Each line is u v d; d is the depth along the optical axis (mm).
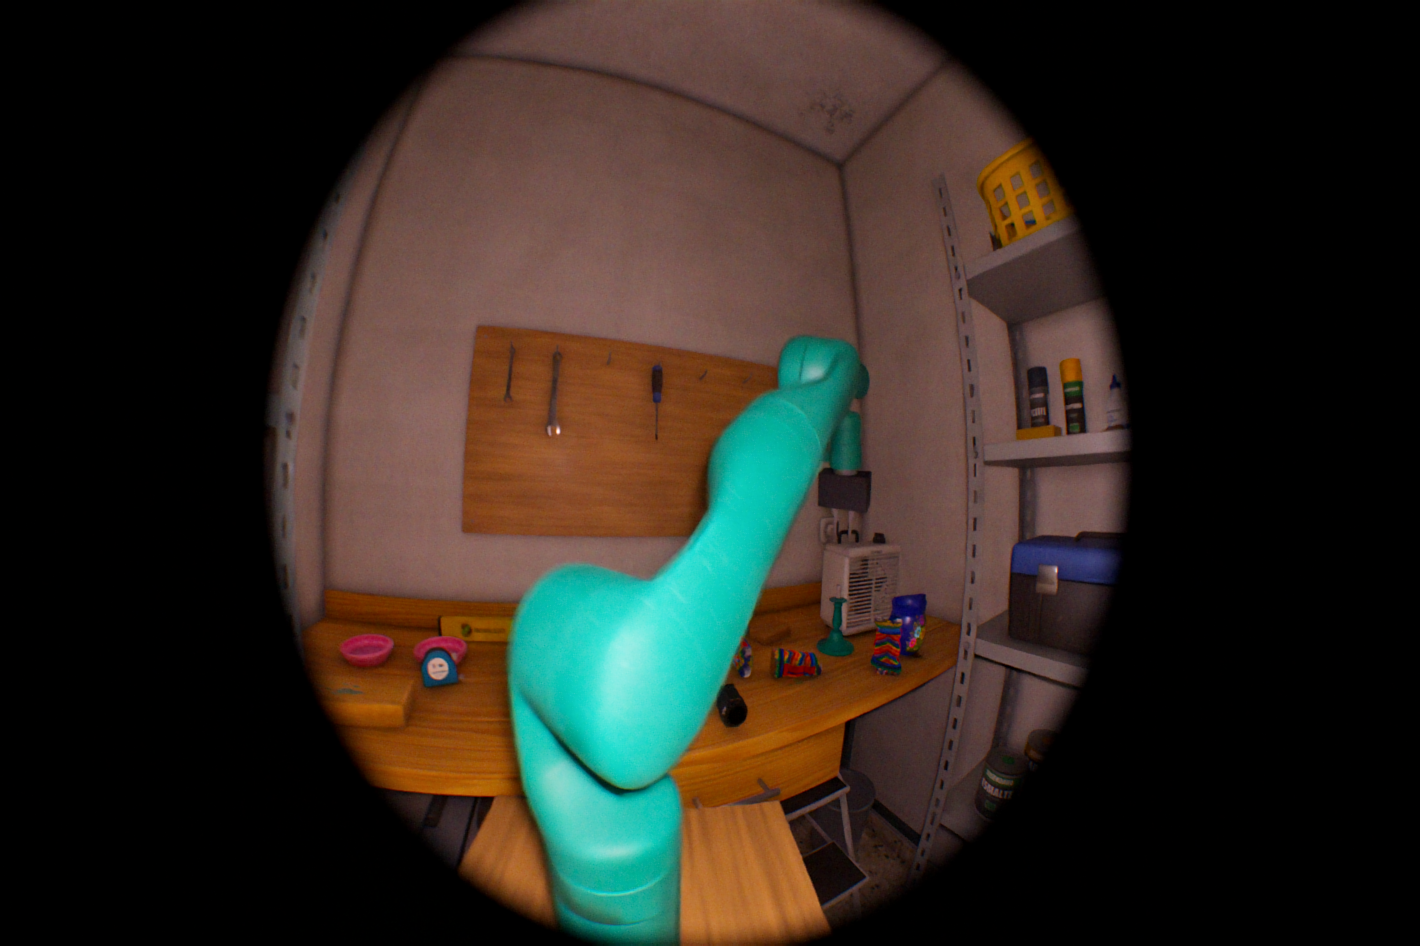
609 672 130
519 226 948
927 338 1090
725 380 1155
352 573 730
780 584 1209
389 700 412
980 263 597
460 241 880
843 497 768
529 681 153
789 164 1353
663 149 1137
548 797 155
